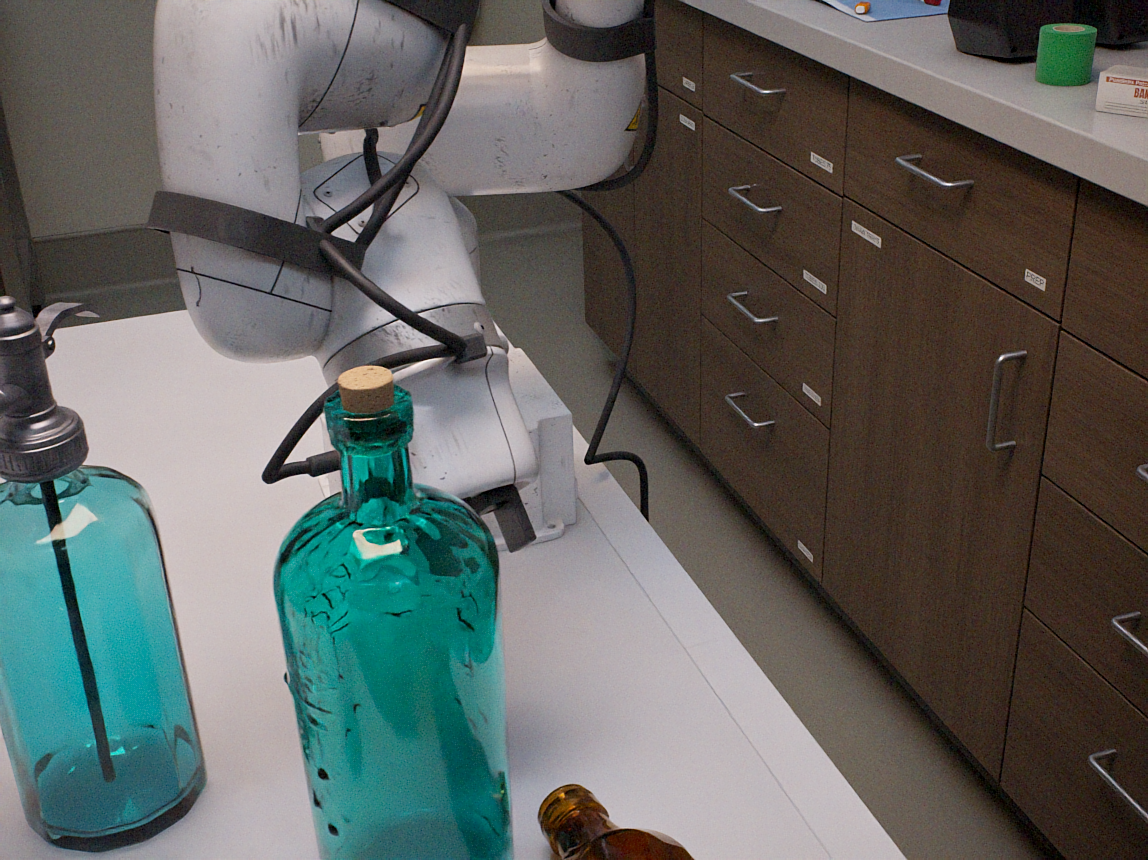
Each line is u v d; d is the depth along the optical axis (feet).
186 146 1.813
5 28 10.042
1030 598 4.858
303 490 2.999
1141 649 4.150
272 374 3.531
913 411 5.403
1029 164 4.439
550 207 11.949
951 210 4.909
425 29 1.896
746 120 6.390
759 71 6.174
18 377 1.814
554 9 2.507
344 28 1.809
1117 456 4.272
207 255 1.839
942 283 5.047
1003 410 4.816
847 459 6.010
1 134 9.992
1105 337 4.229
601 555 2.732
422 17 1.876
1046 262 4.443
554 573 2.681
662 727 2.269
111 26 10.259
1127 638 4.203
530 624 2.535
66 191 10.646
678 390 7.859
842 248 5.724
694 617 2.555
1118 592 4.383
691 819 2.080
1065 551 4.614
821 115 5.699
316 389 3.445
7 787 2.192
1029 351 4.612
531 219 11.940
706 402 7.479
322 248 1.833
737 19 6.111
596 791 2.141
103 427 3.297
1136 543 4.258
